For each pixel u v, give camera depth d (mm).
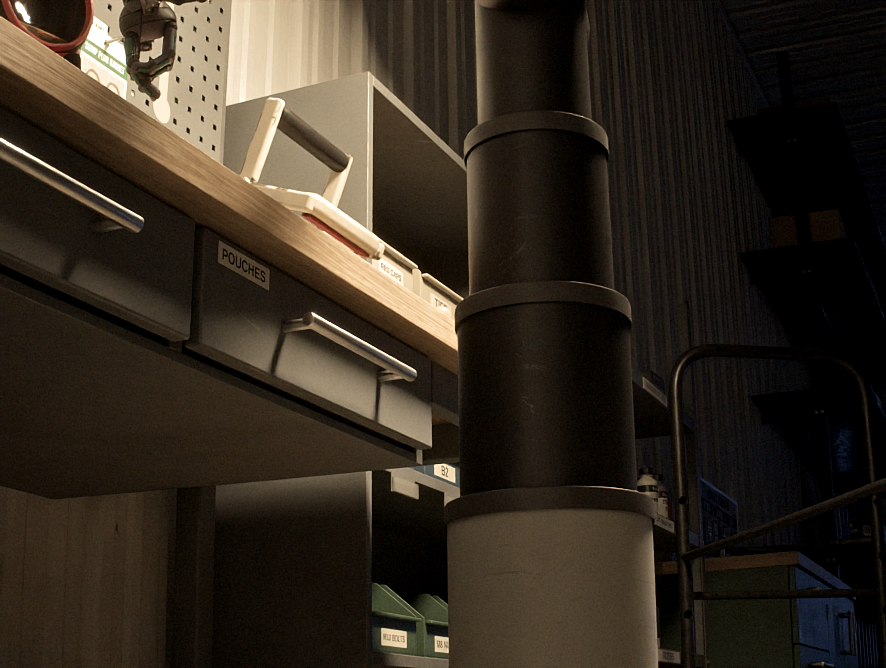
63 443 1392
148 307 1030
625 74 5180
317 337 1280
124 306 1001
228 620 2025
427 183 2589
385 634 2010
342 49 2817
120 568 1910
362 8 2908
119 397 1203
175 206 1086
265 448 1419
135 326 1061
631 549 903
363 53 2881
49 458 1469
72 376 1131
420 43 3244
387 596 2148
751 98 8158
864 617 10532
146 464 1501
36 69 880
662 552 3835
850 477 8774
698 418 5544
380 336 1409
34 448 1417
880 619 2814
